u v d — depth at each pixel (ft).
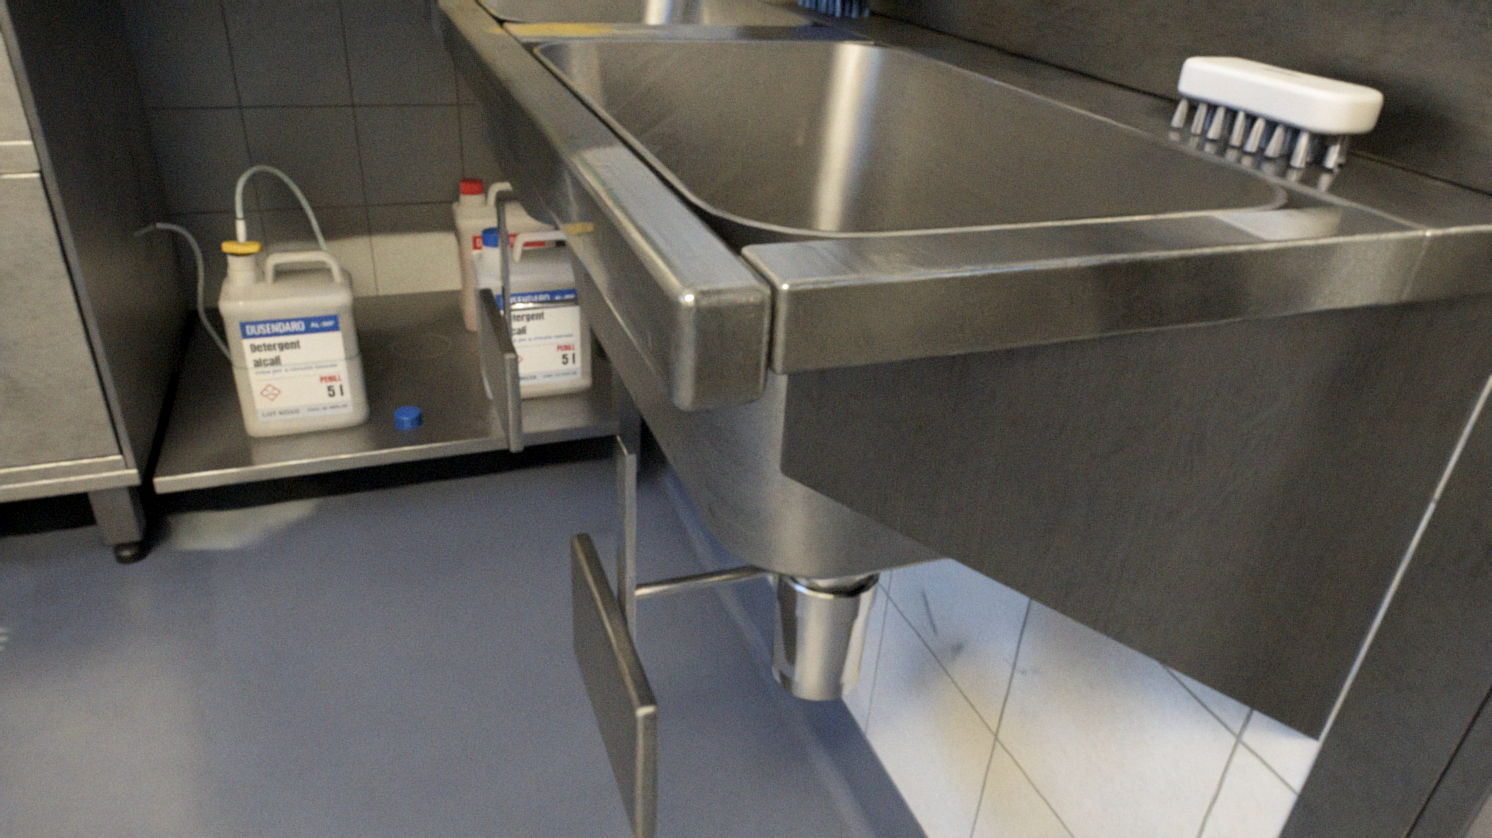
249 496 5.450
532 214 2.686
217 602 4.676
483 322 3.516
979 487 1.166
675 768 3.972
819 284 0.926
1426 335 1.334
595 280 1.201
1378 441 1.411
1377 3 1.483
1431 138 1.433
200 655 4.365
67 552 4.934
